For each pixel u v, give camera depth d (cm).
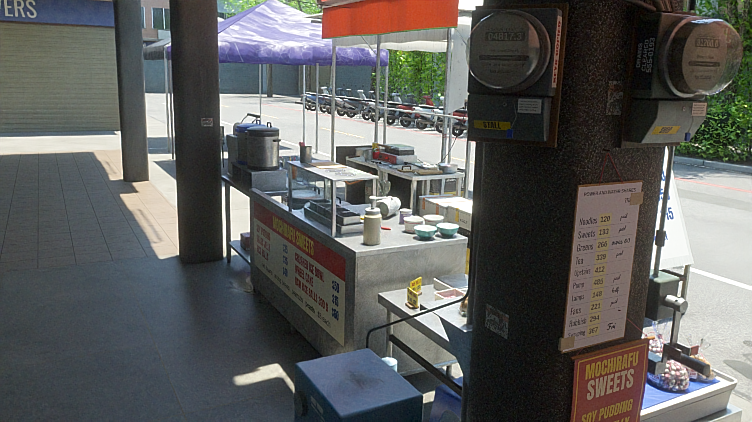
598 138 139.8
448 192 783.0
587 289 146.8
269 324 428.6
